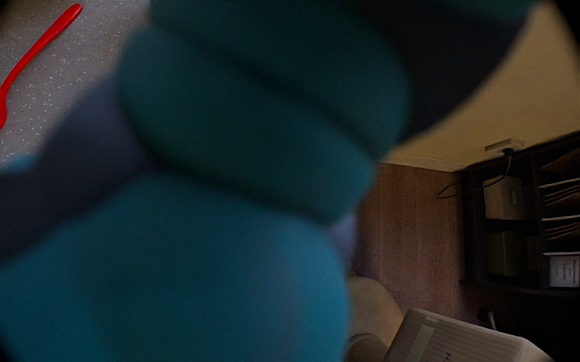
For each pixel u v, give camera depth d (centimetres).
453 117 84.5
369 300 89.7
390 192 128.9
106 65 22.0
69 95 20.9
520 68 57.2
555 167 97.4
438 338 48.1
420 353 49.3
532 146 100.5
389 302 91.2
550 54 50.5
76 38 21.8
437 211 133.0
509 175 130.9
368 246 121.3
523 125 84.3
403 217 128.0
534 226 133.6
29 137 19.6
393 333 89.4
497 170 124.3
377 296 90.5
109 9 23.0
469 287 129.6
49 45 21.2
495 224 127.0
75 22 22.1
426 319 53.6
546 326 127.1
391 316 90.3
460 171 141.0
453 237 132.5
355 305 88.3
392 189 129.4
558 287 91.7
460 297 127.4
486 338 40.1
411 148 114.4
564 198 88.7
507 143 96.2
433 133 97.8
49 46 21.2
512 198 119.4
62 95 20.8
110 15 22.9
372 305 89.6
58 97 20.7
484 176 130.7
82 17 22.3
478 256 121.2
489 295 131.6
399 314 91.3
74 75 21.3
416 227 128.6
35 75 20.5
